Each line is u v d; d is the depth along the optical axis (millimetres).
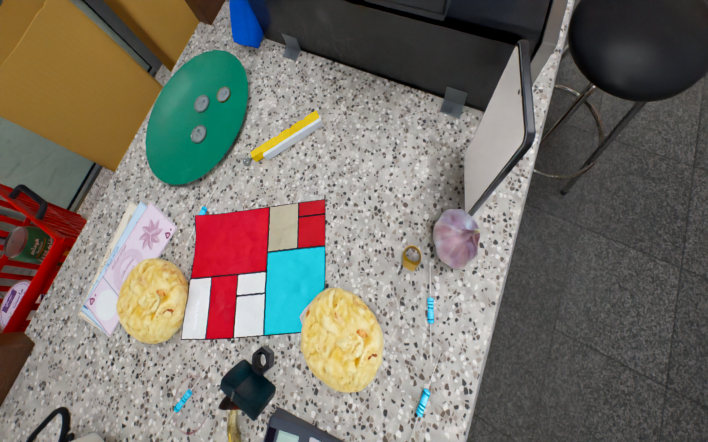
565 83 1289
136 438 323
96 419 337
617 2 667
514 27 256
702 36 611
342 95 397
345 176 364
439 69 330
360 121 381
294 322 325
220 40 470
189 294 345
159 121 435
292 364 314
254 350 326
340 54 395
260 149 382
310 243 346
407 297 312
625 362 984
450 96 355
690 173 1102
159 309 322
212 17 479
